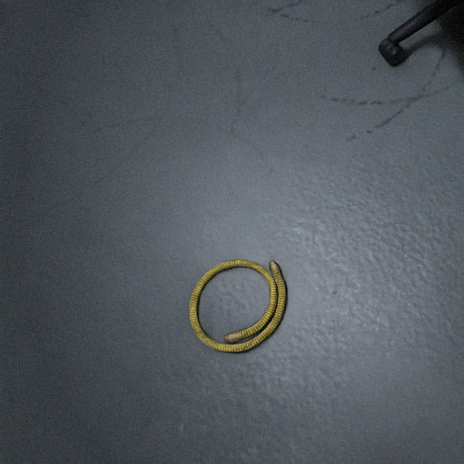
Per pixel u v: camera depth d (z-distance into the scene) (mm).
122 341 1058
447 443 1016
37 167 1172
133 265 1108
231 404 1027
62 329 1062
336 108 1243
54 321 1067
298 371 1050
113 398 1024
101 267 1105
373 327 1082
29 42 1275
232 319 1079
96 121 1213
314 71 1273
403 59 1292
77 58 1264
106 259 1111
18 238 1119
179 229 1136
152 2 1323
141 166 1180
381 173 1193
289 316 1084
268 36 1301
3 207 1140
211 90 1248
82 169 1174
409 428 1023
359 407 1032
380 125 1232
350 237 1142
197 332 1053
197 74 1261
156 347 1057
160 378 1038
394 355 1066
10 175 1164
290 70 1272
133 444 999
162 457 993
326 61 1283
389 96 1258
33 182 1160
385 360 1062
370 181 1186
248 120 1225
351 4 1340
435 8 1220
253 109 1235
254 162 1192
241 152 1199
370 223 1154
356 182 1184
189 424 1013
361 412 1029
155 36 1291
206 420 1016
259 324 1061
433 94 1263
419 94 1262
